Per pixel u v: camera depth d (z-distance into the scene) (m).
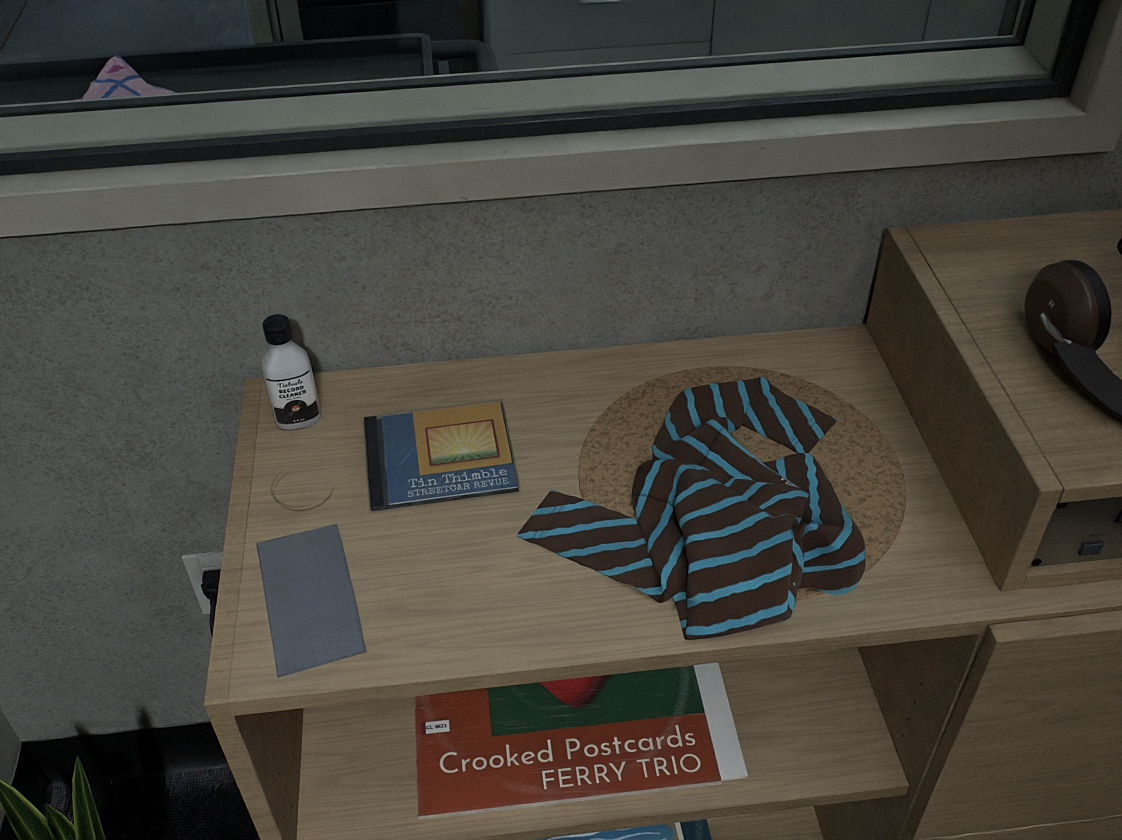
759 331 1.248
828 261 1.193
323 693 0.913
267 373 1.082
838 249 1.183
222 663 0.934
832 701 1.243
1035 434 0.930
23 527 1.323
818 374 1.183
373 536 1.031
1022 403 0.957
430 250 1.124
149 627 1.476
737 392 1.140
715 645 0.939
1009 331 1.027
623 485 1.068
